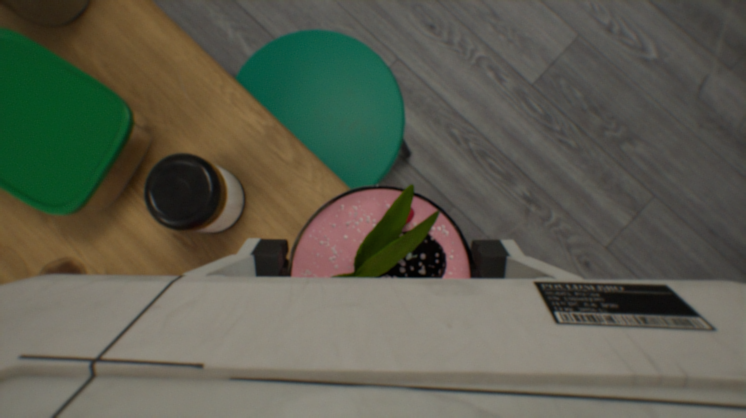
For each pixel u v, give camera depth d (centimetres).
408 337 9.1
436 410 5.5
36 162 40.1
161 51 46.7
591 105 119.1
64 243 45.7
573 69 119.9
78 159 40.0
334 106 75.2
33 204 39.7
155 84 46.5
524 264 14.0
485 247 15.4
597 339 8.9
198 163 37.2
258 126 45.9
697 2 120.0
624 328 9.3
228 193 39.9
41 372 8.5
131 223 45.6
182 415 7.5
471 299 10.4
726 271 115.4
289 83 75.7
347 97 75.3
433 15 122.0
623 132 118.4
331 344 8.9
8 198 46.2
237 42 123.2
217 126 46.0
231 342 9.0
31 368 8.5
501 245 15.5
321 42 76.1
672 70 119.0
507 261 14.6
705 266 115.6
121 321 9.7
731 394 7.9
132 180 45.9
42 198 39.9
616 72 119.5
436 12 122.0
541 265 13.8
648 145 118.0
